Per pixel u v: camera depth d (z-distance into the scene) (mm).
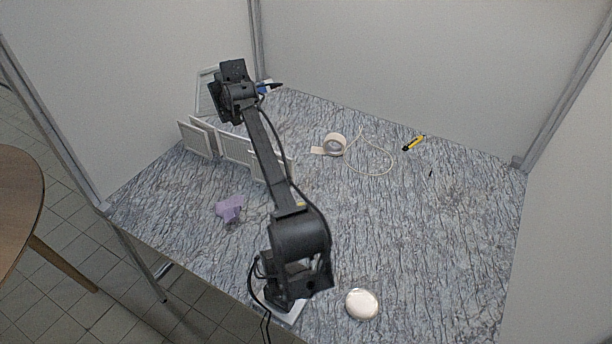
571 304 635
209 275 1086
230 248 1155
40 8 893
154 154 1434
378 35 1414
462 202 1301
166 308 1791
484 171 1417
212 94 927
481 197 1319
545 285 790
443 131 1537
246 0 1582
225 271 1096
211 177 1382
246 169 1415
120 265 1960
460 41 1269
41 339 1668
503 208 1282
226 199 1303
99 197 1224
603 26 998
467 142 1510
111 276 1912
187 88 1463
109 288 1862
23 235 1222
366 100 1643
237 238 1183
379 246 1165
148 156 1409
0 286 1094
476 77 1320
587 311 572
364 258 1133
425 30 1308
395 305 1023
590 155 834
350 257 1135
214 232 1199
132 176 1373
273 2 1566
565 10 1053
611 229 602
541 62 1176
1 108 3021
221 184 1356
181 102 1462
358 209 1275
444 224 1230
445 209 1277
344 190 1339
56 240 2070
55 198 2301
